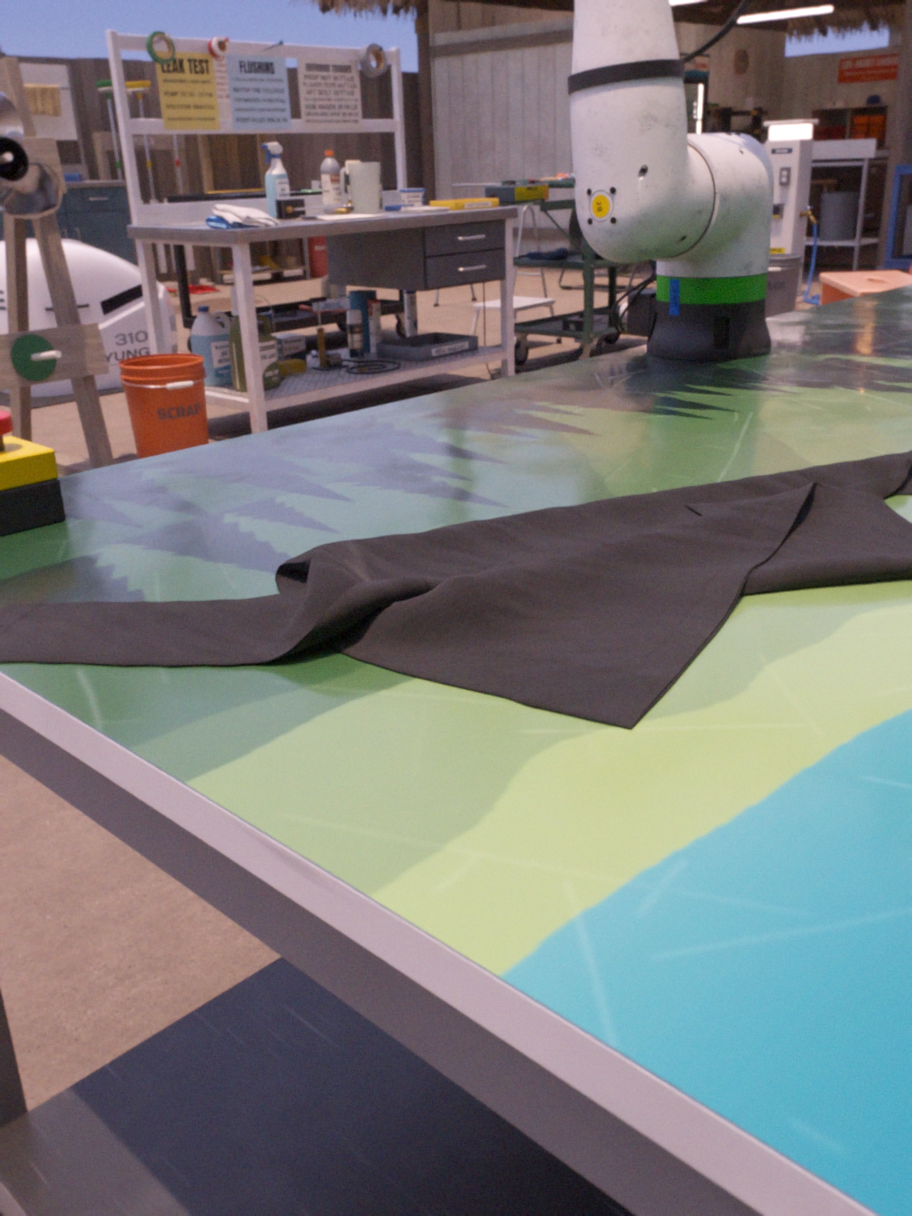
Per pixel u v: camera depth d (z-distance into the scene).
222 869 0.498
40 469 0.811
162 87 4.308
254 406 4.182
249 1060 1.066
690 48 14.181
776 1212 0.301
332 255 4.984
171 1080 1.046
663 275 1.391
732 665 0.567
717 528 0.722
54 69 8.728
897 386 1.194
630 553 0.684
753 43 15.151
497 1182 0.932
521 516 0.765
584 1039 0.337
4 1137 0.993
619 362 1.386
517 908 0.390
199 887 0.520
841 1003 0.343
